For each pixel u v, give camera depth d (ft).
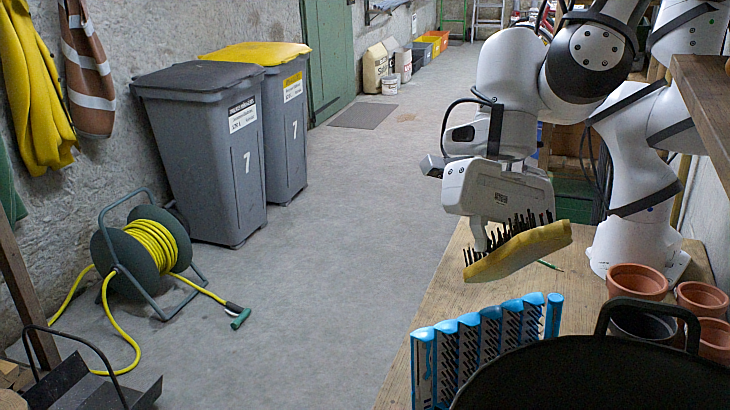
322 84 15.373
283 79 9.931
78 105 7.665
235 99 8.622
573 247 4.037
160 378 6.203
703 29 2.962
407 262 9.029
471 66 21.432
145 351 7.321
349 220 10.415
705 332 2.923
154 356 7.227
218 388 6.672
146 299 7.766
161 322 7.861
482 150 2.533
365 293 8.303
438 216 10.424
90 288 8.701
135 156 9.247
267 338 7.463
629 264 3.289
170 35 9.604
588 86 2.168
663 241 3.467
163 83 8.264
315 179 12.203
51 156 7.072
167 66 9.634
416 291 8.299
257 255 9.405
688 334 2.015
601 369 2.143
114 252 7.635
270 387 6.654
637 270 3.289
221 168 8.750
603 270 3.659
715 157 1.499
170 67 8.953
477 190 2.328
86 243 8.535
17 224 7.365
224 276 8.863
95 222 8.623
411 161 12.933
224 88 8.126
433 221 10.254
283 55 9.755
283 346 7.306
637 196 3.344
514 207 2.458
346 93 17.083
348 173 12.435
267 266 9.081
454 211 2.310
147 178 9.592
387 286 8.444
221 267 9.107
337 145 14.089
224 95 8.235
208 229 9.539
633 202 3.367
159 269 8.037
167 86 8.216
